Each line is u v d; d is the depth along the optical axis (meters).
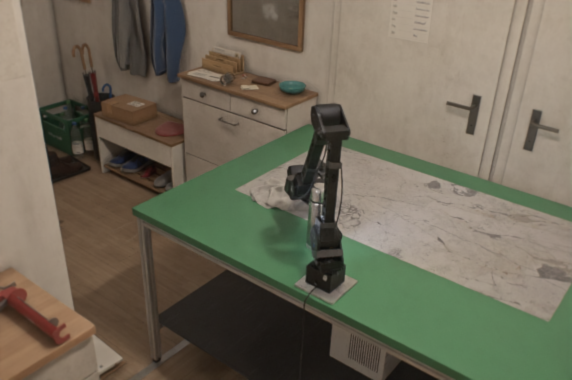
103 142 4.242
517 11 2.482
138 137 3.905
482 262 2.081
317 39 3.170
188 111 3.573
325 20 3.095
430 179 2.629
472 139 2.801
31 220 1.861
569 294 1.939
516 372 1.628
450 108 2.812
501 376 1.613
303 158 2.774
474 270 2.038
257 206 2.372
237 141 3.405
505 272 2.034
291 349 2.494
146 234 2.378
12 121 1.703
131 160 4.234
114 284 3.204
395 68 2.913
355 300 1.876
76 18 4.428
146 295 2.533
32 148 1.782
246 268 2.026
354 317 1.805
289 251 2.102
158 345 2.677
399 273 2.009
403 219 2.320
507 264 2.076
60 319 1.654
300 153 2.823
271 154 2.803
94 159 4.527
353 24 2.968
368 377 2.371
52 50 4.675
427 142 2.954
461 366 1.640
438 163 2.959
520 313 1.847
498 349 1.704
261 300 2.768
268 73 3.468
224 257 2.080
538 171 2.662
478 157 2.815
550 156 2.604
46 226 1.913
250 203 2.391
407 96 2.929
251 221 2.270
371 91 3.046
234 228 2.223
